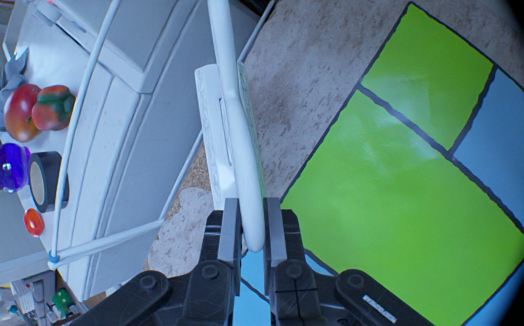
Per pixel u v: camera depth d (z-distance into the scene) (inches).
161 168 18.72
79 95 8.96
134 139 14.82
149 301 2.72
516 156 6.12
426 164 8.21
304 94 10.32
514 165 6.19
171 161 19.20
